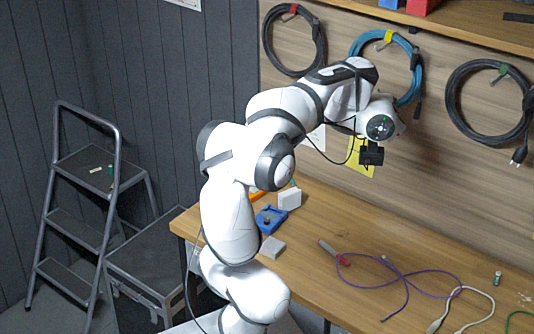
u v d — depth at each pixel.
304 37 2.084
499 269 1.967
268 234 2.106
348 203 2.231
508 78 1.717
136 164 3.088
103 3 2.684
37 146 2.865
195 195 2.898
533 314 1.815
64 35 2.777
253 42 2.254
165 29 2.514
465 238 2.046
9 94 2.663
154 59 2.641
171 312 2.536
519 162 1.731
